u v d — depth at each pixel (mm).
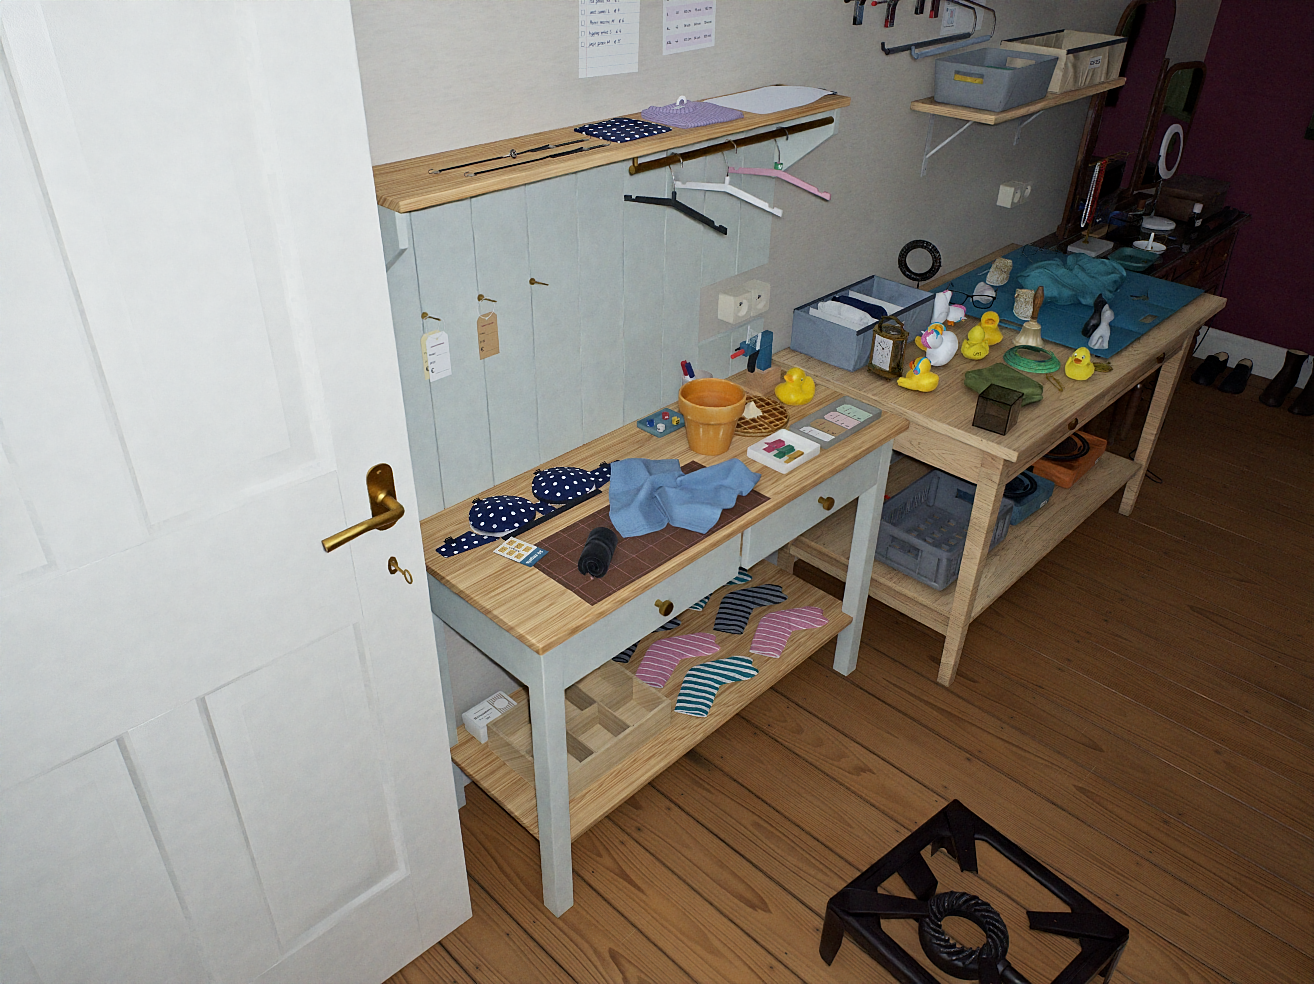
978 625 2850
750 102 2002
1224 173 4094
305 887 1666
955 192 2944
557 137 1735
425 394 1793
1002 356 2580
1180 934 2037
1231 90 3967
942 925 2046
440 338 1730
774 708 2559
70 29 959
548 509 1939
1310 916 2077
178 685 1332
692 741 2191
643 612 1833
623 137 1719
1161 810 2305
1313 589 3018
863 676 2665
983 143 2951
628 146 1690
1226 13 3882
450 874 1925
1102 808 2306
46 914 1338
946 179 2876
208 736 1401
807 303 2570
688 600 1931
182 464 1216
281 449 1302
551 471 2021
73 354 1075
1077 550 3169
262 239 1177
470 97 1640
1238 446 3754
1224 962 1987
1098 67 2793
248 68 1091
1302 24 3728
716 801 2304
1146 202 3828
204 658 1343
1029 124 3116
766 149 2215
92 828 1334
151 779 1363
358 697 1583
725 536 1890
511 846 2191
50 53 957
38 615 1163
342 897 1744
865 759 2419
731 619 2527
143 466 1189
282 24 1087
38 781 1260
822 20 2206
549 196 1821
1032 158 3224
